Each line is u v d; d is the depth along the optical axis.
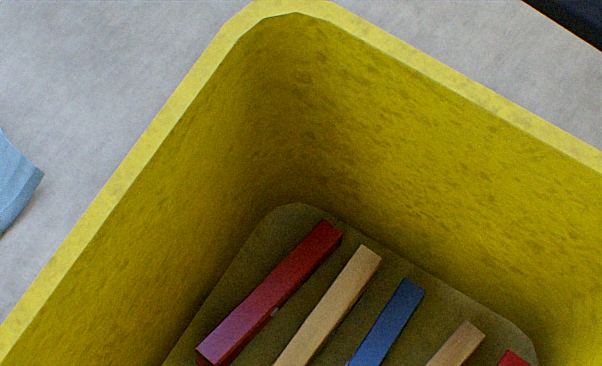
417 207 0.425
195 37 0.506
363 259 0.446
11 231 0.472
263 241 0.470
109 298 0.367
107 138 0.488
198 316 0.454
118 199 0.340
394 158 0.406
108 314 0.373
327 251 0.457
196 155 0.374
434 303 0.463
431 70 0.357
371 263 0.446
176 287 0.418
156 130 0.348
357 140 0.410
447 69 0.358
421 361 0.454
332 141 0.421
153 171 0.350
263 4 0.364
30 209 0.476
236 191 0.426
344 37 0.364
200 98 0.354
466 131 0.367
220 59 0.357
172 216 0.381
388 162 0.410
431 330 0.459
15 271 0.466
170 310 0.425
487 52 0.507
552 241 0.391
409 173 0.408
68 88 0.496
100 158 0.485
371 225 0.457
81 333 0.361
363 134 0.405
